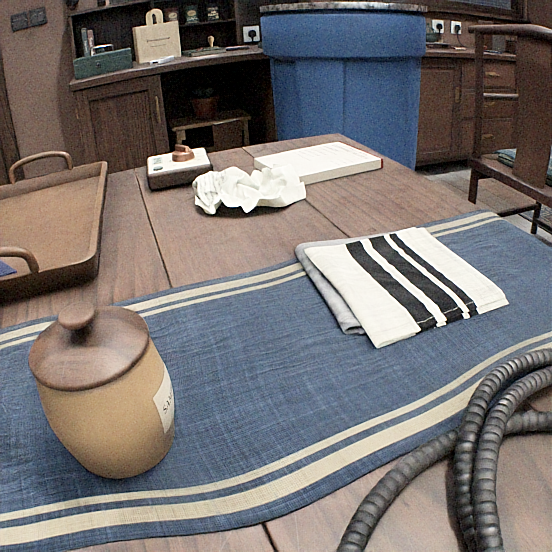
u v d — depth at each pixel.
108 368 0.207
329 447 0.255
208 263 0.443
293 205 0.546
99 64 1.735
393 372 0.303
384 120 1.505
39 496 0.227
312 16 1.302
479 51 1.455
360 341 0.333
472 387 0.283
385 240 0.435
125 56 1.758
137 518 0.218
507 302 0.355
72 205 0.591
